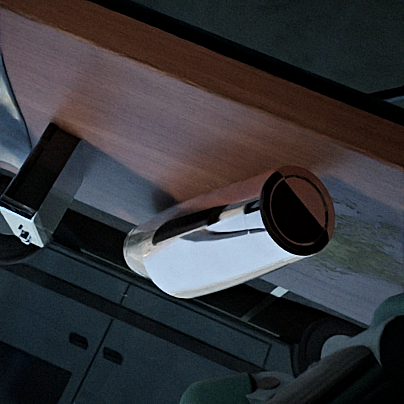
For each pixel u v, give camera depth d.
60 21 0.297
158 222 0.412
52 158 0.414
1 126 0.482
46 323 4.205
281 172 0.298
